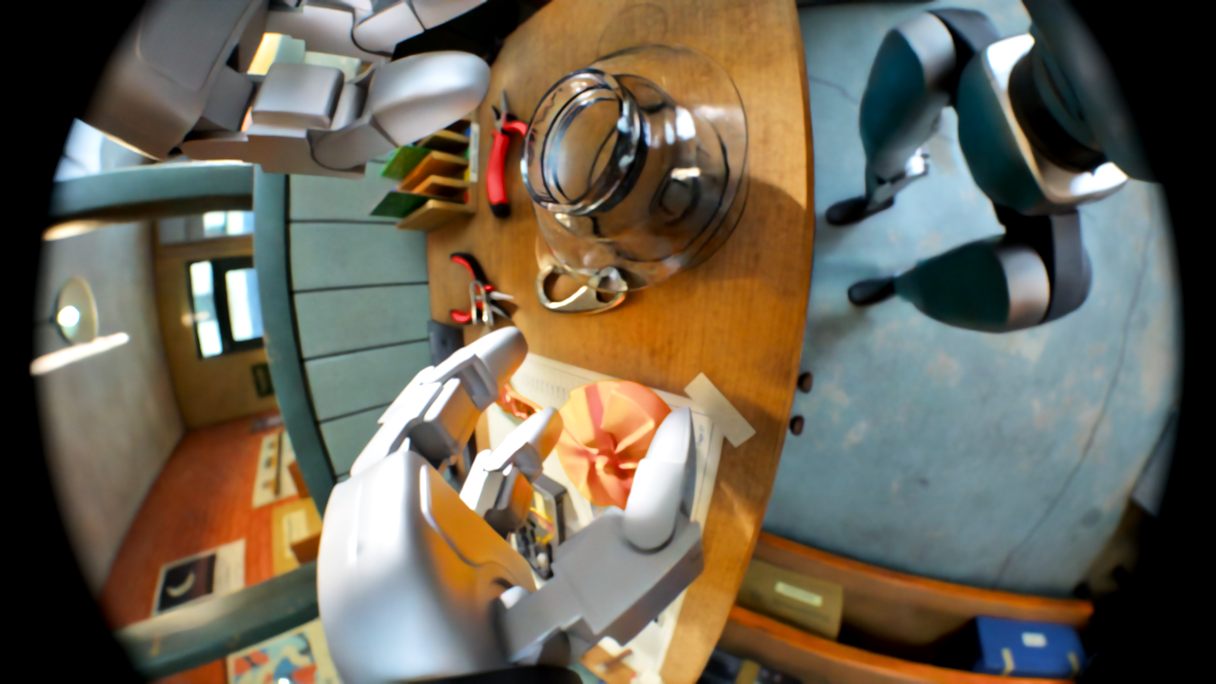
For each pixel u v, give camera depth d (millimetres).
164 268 1308
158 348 1287
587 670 790
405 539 53
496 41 238
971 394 530
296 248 293
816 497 856
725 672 554
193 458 1312
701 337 178
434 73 56
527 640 51
